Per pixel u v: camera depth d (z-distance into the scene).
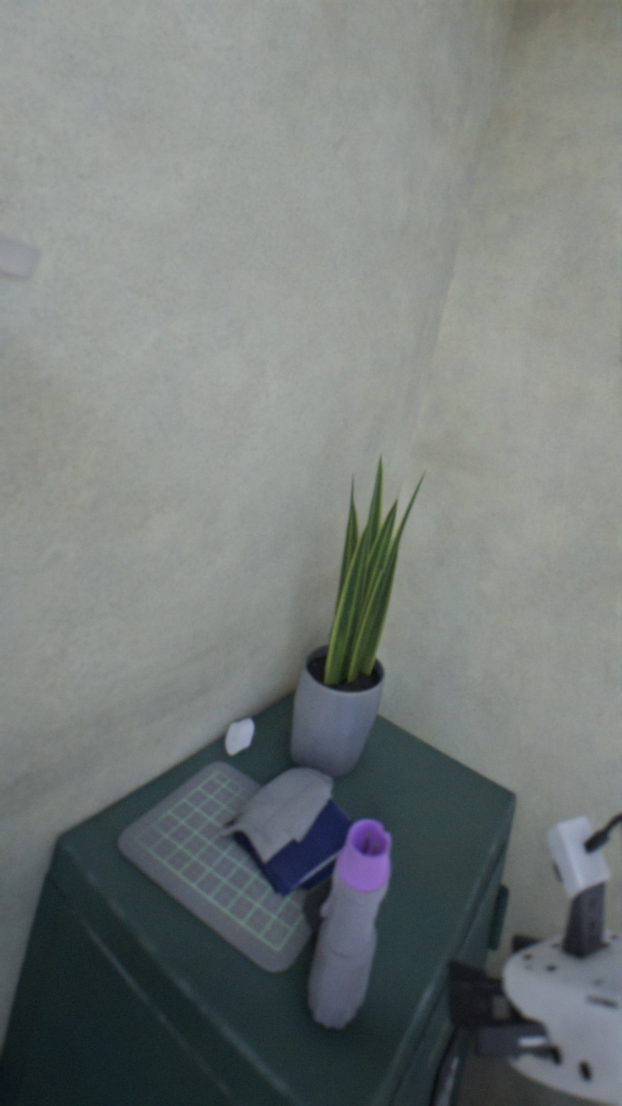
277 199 0.748
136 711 0.592
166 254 0.590
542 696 0.936
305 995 0.404
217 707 0.717
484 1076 0.745
